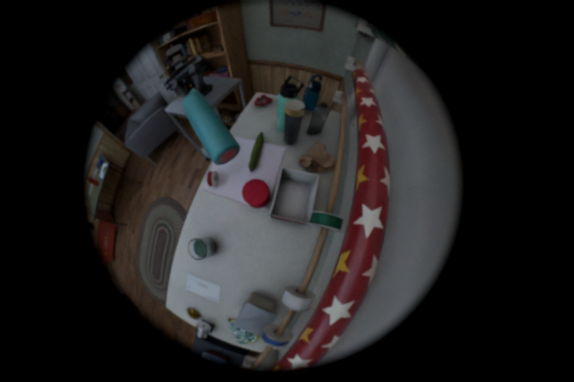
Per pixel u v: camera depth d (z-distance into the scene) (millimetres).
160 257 1195
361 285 84
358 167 144
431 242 63
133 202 1425
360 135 157
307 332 80
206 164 1595
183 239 482
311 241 484
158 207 1410
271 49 826
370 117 149
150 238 1267
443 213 58
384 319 61
